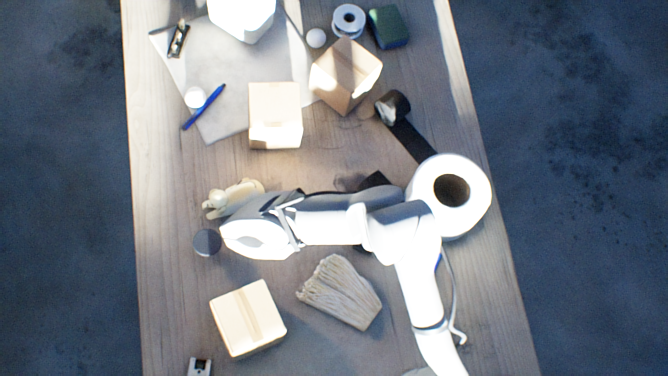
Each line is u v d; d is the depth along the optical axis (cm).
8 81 253.6
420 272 88.0
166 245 148.4
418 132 163.0
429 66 169.9
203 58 165.2
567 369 233.5
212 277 146.7
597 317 240.9
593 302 242.7
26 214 236.5
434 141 162.7
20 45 259.2
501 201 253.5
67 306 226.8
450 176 151.2
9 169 241.7
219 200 145.1
